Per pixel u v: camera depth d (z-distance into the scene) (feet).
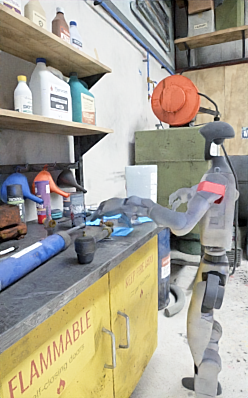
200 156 6.744
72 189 5.454
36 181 3.812
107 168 6.726
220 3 10.236
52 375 2.237
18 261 1.986
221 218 3.109
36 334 2.057
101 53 6.235
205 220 3.188
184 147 6.900
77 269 2.227
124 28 7.272
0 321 1.480
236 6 9.614
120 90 7.200
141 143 7.435
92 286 2.798
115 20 6.785
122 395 3.600
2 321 1.480
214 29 10.448
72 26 4.309
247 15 10.456
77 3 5.297
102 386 3.065
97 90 6.151
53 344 2.243
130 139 7.899
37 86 3.630
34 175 4.477
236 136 11.134
